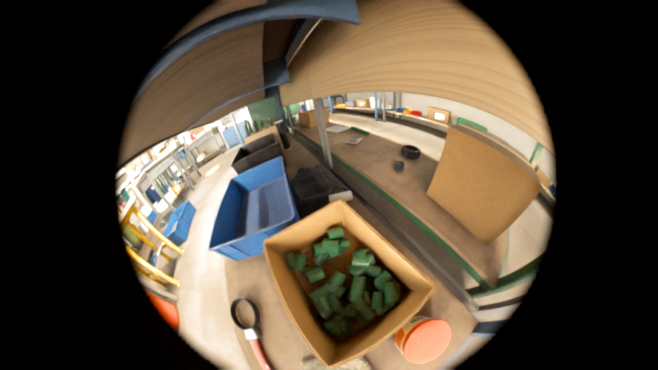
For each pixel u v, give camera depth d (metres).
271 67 0.340
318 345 0.075
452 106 1.188
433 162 0.554
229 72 0.123
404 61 0.120
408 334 0.081
